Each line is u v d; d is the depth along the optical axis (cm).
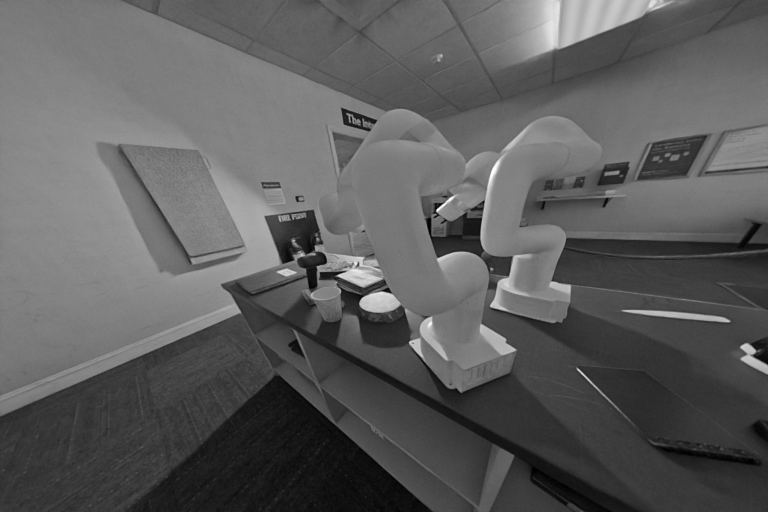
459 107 345.9
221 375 134.5
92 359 145.5
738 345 36.3
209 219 173.9
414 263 21.4
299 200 239.5
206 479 82.4
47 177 119.0
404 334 48.3
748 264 205.5
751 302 150.3
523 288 49.6
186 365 147.0
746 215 251.1
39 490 84.4
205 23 146.7
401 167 19.2
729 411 26.9
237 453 90.1
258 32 159.3
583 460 23.7
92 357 145.3
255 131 195.5
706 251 246.0
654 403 28.2
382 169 19.4
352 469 80.7
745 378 30.7
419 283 22.1
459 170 26.1
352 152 591.5
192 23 145.7
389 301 57.0
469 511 62.1
